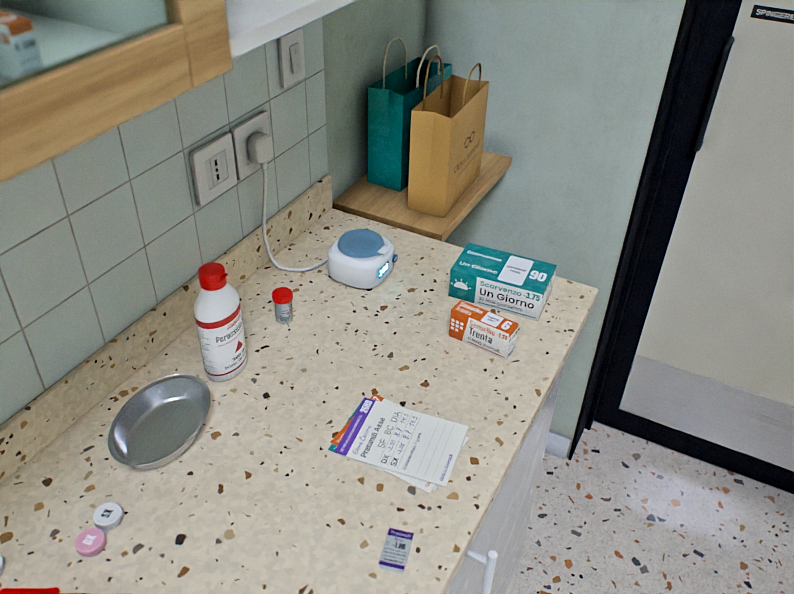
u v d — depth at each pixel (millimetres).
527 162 1622
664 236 1748
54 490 873
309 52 1192
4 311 814
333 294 1191
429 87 1423
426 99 1344
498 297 1153
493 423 975
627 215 1577
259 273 1233
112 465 904
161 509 855
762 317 1740
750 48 1445
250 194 1167
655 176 1640
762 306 1725
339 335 1110
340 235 1332
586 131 1519
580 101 1490
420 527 844
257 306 1162
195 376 987
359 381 1032
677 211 1699
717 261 1717
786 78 1444
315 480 894
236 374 1029
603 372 2008
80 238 880
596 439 2122
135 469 900
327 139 1343
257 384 1023
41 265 840
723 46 1426
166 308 1052
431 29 1559
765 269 1673
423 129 1310
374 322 1137
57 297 876
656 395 2009
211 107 1019
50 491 872
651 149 1471
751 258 1674
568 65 1462
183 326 1101
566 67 1466
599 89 1459
